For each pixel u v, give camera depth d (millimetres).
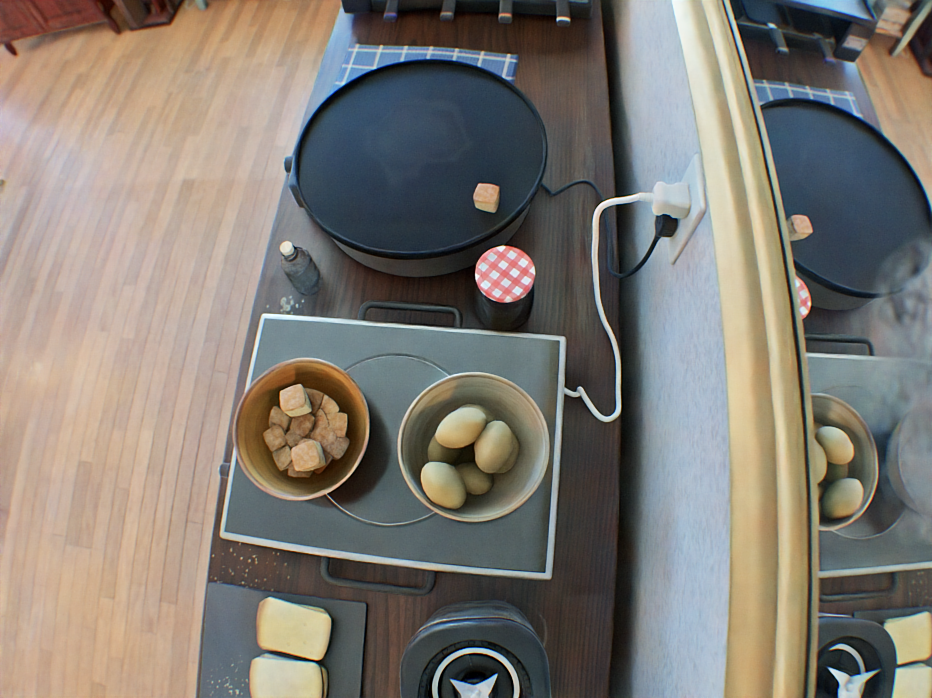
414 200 655
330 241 749
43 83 2172
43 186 1941
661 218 553
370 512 587
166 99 2051
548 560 570
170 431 1589
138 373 1654
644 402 676
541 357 638
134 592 1430
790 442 274
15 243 1854
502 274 614
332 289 725
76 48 2241
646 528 613
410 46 866
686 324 532
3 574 1438
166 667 1359
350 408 602
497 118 694
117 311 1730
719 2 380
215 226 1821
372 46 870
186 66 2114
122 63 2161
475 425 531
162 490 1530
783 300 294
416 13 903
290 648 564
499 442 528
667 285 604
